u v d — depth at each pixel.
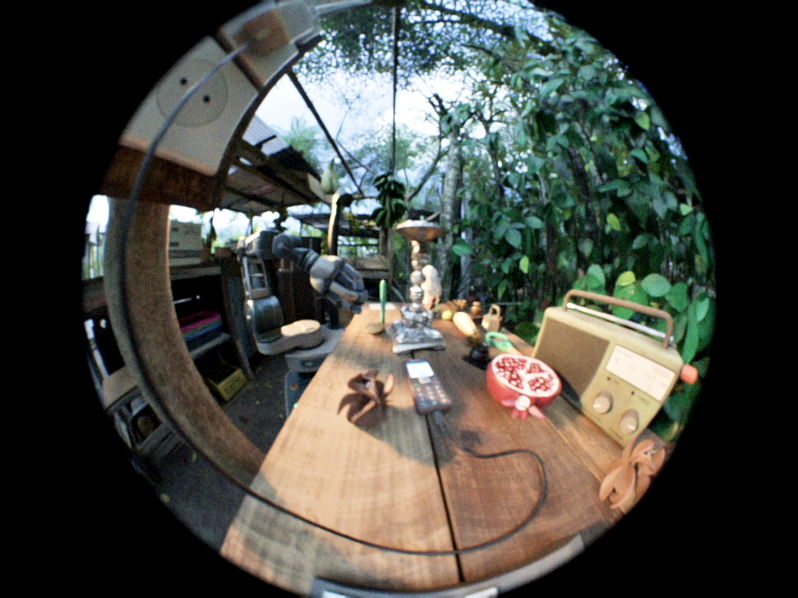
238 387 0.538
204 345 0.365
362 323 0.420
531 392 0.092
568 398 0.083
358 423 0.092
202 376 0.348
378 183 0.712
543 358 0.151
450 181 1.357
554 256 0.634
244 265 0.310
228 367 0.612
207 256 0.488
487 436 0.090
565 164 0.314
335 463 0.065
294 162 0.932
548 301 0.643
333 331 0.662
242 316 0.809
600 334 0.064
